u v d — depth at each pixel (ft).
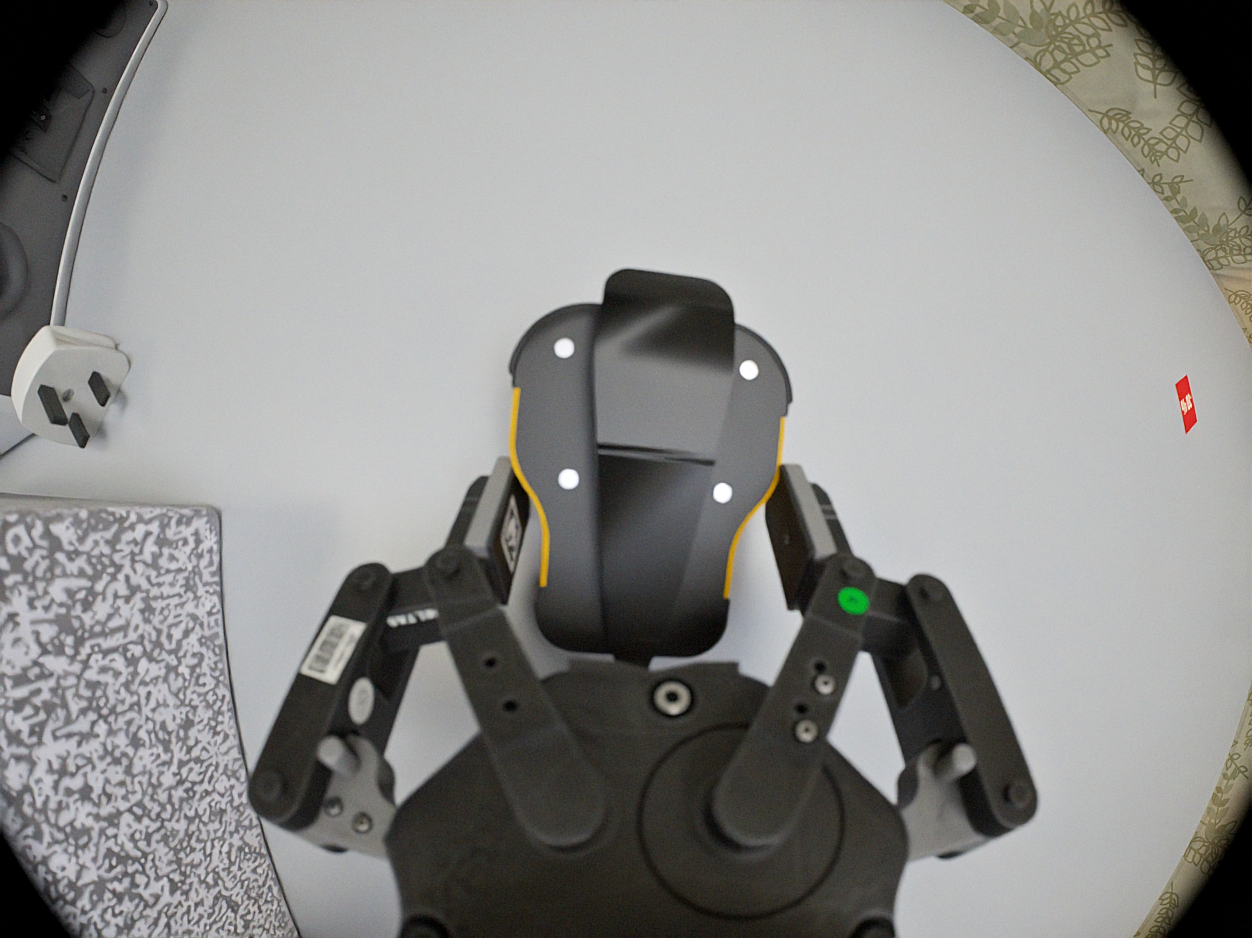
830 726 0.216
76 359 0.364
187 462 0.483
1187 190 0.603
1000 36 0.641
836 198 0.572
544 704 0.231
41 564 0.208
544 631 0.417
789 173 0.566
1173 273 0.697
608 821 0.198
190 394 0.484
